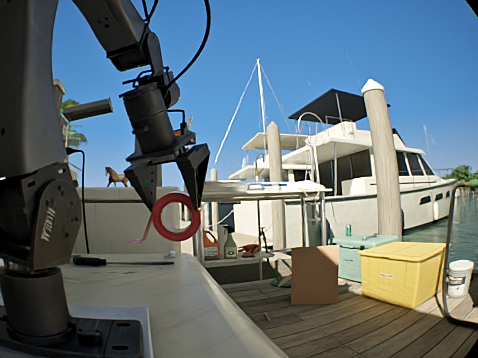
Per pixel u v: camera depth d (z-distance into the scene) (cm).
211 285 42.0
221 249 235.3
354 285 202.8
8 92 13.5
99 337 15.3
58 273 16.3
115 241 87.6
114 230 88.1
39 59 14.3
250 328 24.4
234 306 34.1
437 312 104.9
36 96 14.7
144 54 33.4
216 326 24.6
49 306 14.1
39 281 14.0
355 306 154.9
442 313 100.7
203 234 212.9
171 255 68.0
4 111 13.7
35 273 14.8
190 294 36.3
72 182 19.5
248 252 234.5
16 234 15.0
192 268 54.7
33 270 13.7
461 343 62.2
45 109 15.8
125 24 27.8
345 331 120.4
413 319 109.2
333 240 248.5
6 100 13.6
